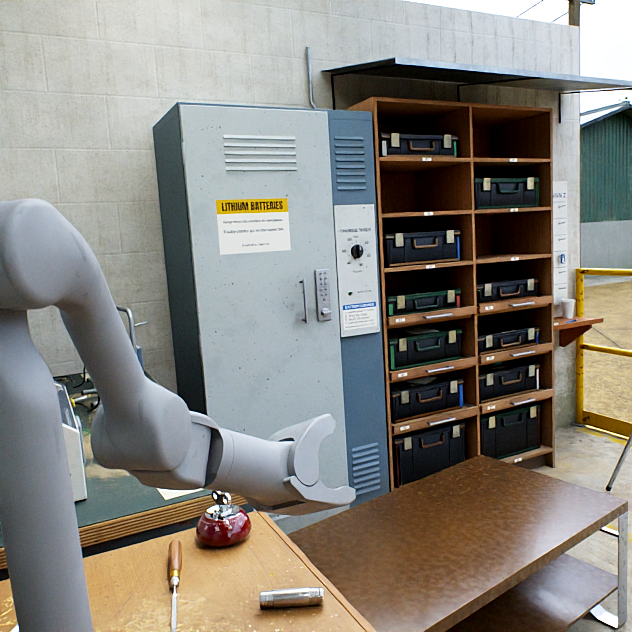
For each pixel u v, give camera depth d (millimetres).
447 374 3109
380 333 2674
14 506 364
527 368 3203
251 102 2791
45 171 2422
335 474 2606
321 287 2475
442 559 1654
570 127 3755
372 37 3051
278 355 2427
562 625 1765
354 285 2563
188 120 2174
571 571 2037
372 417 2692
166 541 928
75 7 2416
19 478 361
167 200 2491
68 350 2525
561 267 3807
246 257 2325
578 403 3961
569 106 3734
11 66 2333
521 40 3506
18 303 344
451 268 3057
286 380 2455
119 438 496
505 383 3128
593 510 1884
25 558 370
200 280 2250
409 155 2725
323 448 2566
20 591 376
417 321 2762
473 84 3205
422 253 2813
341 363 2569
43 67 2384
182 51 2625
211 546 904
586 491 2021
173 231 2457
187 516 1170
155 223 2641
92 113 2482
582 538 1772
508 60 3475
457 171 2931
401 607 1452
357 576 1596
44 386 371
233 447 607
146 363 2680
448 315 2793
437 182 3080
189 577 823
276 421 2451
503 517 1874
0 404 353
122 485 1261
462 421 3043
